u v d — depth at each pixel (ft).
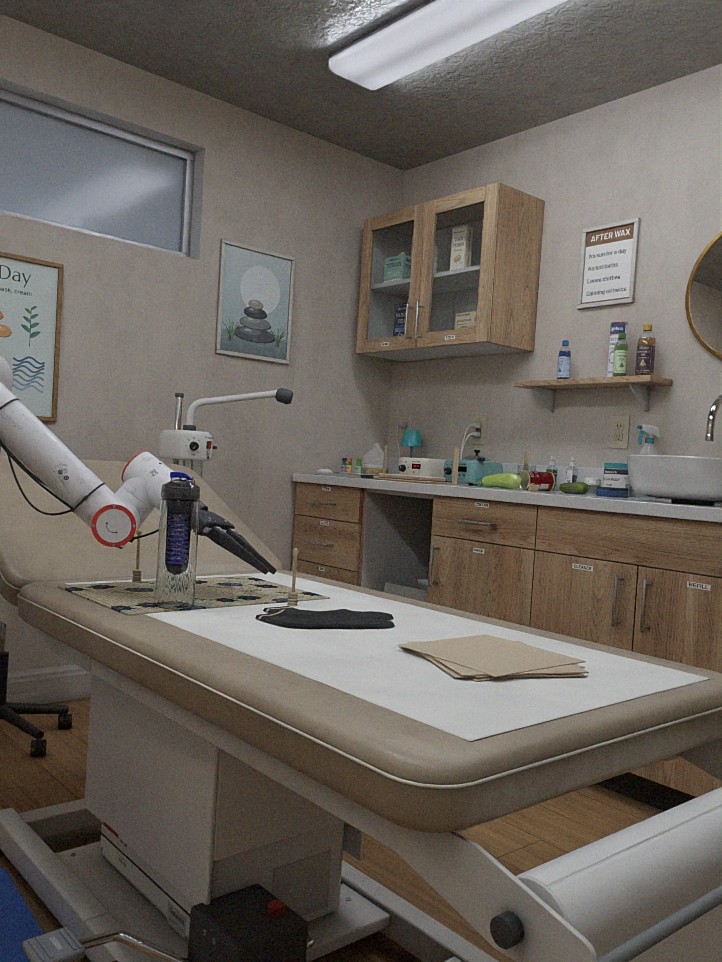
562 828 7.422
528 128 11.422
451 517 9.853
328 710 3.087
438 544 10.005
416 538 11.807
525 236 10.980
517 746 2.857
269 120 11.642
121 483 7.403
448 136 11.854
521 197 10.876
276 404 12.020
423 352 11.995
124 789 5.419
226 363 11.436
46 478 4.942
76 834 6.746
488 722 3.050
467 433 12.151
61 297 9.861
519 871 6.577
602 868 2.706
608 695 3.537
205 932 4.447
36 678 9.956
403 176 13.341
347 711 3.080
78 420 10.140
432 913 5.881
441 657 3.896
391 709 3.135
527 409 11.326
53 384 9.879
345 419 12.880
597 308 10.528
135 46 9.819
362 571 11.178
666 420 9.770
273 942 4.353
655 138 9.988
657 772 7.777
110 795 5.577
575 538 8.524
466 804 2.652
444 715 3.101
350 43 9.419
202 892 4.635
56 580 5.702
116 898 5.376
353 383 12.939
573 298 10.808
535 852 6.922
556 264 11.028
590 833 7.358
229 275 11.357
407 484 10.341
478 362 12.025
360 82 9.945
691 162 9.632
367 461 12.600
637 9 8.421
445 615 5.187
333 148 12.396
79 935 5.101
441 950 5.034
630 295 10.117
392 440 13.385
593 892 2.602
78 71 9.886
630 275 10.125
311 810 5.049
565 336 10.886
